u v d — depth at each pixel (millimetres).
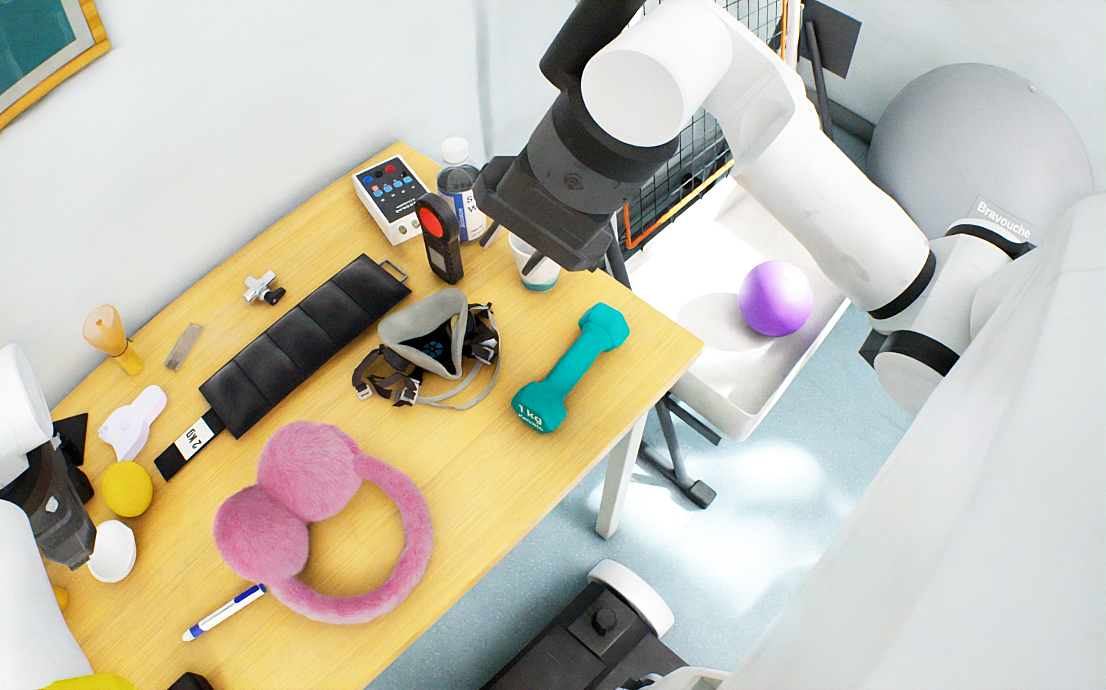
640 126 353
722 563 1402
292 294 869
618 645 1122
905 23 1769
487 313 842
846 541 143
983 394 92
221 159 810
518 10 1065
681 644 1306
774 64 373
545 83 1264
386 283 850
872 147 1612
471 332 791
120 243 748
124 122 647
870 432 1572
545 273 822
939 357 341
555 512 1474
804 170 358
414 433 755
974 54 1645
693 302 1446
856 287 387
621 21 359
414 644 1307
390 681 1260
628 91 339
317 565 667
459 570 669
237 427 740
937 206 1382
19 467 300
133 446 721
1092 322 67
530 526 706
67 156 604
